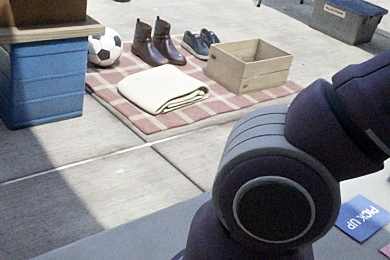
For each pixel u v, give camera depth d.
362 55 3.751
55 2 1.957
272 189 0.254
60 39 1.984
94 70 2.676
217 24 3.771
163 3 3.991
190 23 3.677
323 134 0.248
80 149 2.029
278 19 4.185
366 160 0.248
